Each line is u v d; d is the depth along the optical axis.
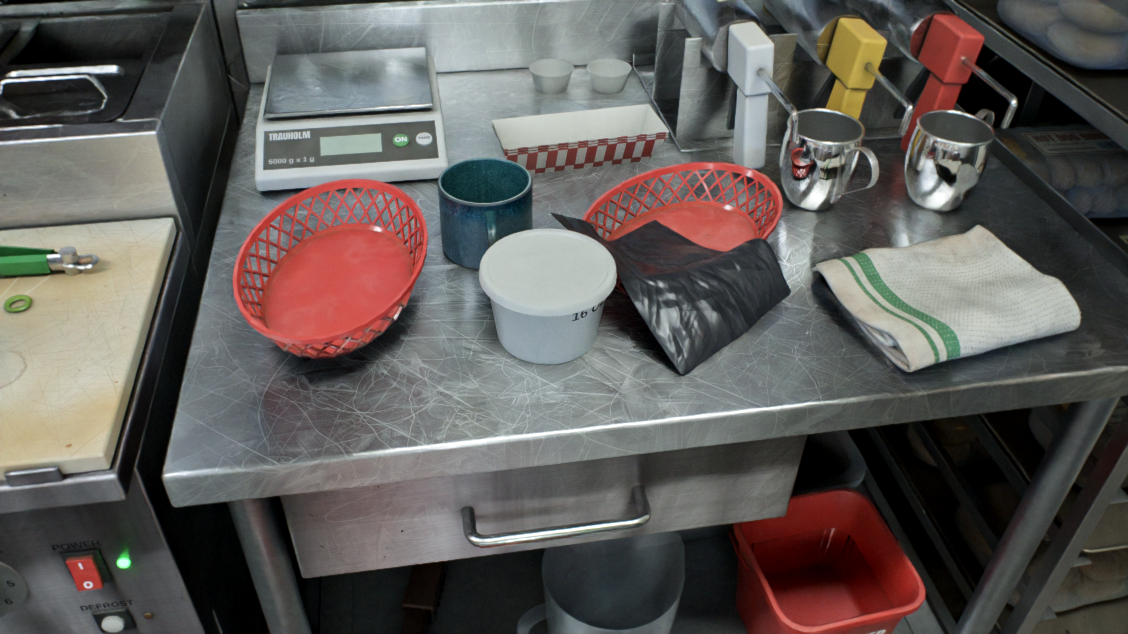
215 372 0.808
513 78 1.302
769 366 0.827
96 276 0.874
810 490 1.386
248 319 0.761
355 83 1.136
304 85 1.129
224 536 1.024
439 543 0.854
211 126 1.154
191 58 1.077
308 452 0.735
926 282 0.896
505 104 1.236
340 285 0.872
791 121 0.925
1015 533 1.077
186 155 1.013
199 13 1.154
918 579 1.194
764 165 1.082
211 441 0.743
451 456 0.752
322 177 1.042
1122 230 1.361
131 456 0.742
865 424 0.817
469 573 1.409
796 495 1.304
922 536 1.812
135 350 0.796
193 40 1.095
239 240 0.970
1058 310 0.851
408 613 1.300
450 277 0.925
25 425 0.718
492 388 0.798
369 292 0.864
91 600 0.845
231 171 1.085
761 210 1.035
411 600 1.317
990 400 0.827
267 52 1.249
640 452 0.789
